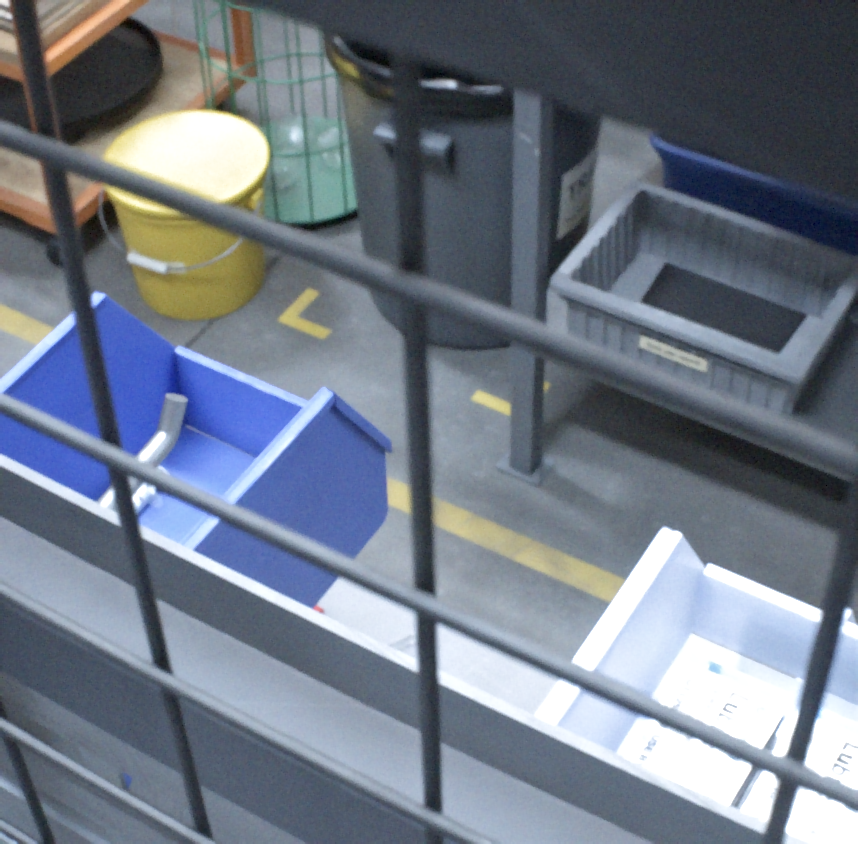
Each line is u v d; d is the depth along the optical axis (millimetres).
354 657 386
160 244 2897
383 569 2621
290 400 851
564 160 2700
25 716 542
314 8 137
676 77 122
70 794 549
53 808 578
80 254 204
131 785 525
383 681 386
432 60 135
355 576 208
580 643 2512
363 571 208
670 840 364
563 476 2750
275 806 356
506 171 2658
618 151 3367
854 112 115
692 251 2618
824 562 2608
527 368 2583
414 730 342
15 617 368
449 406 2868
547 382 2904
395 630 1408
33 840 352
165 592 416
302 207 3202
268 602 391
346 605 1428
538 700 1354
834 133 118
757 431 155
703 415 158
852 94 115
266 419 872
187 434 912
